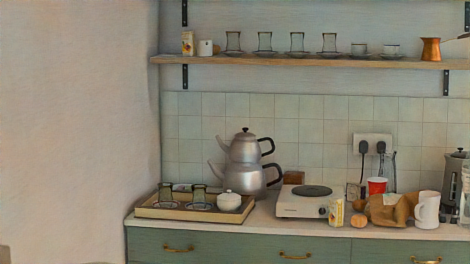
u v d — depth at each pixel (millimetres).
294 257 2636
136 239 2777
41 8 2018
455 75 2991
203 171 3232
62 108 2195
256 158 3011
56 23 2125
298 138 3137
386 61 2832
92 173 2455
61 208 2204
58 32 2142
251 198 2889
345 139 3104
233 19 3109
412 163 3072
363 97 3061
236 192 3003
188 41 2985
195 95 3180
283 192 2900
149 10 3022
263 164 3182
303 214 2750
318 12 3044
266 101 3133
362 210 2848
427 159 3058
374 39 3024
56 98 2149
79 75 2317
